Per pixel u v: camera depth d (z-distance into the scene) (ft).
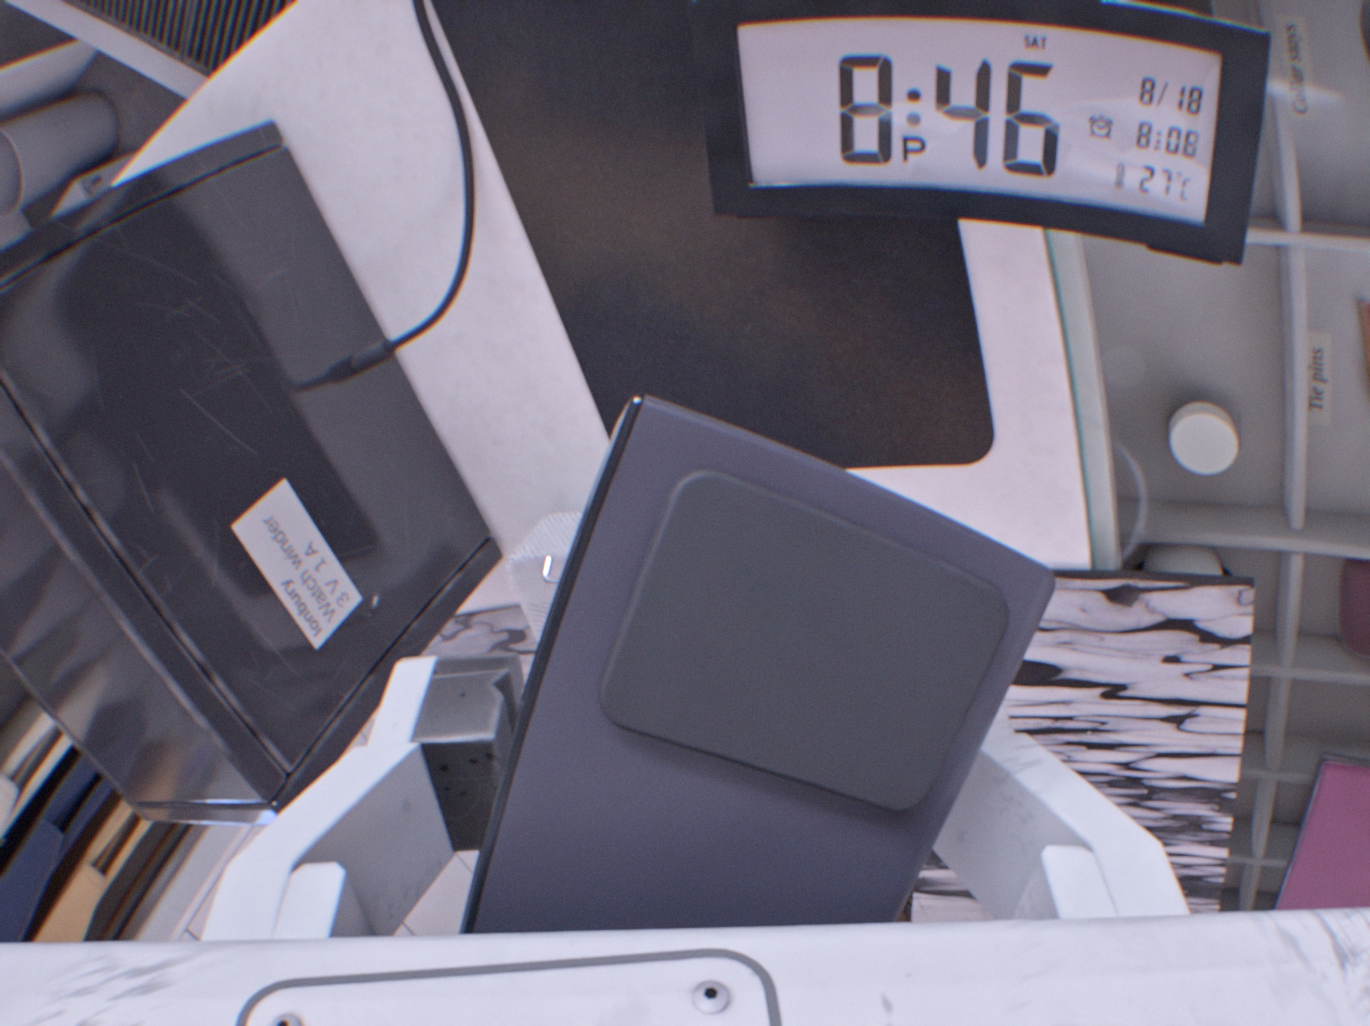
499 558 1.200
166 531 0.705
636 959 0.198
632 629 0.203
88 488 0.603
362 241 0.794
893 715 0.228
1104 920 0.219
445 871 6.394
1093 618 1.008
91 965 0.181
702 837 0.243
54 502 0.571
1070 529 0.924
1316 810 1.087
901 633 0.217
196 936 4.417
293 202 0.701
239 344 0.715
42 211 3.045
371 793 0.261
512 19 0.522
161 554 0.706
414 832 0.292
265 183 0.653
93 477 0.604
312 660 0.928
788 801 0.243
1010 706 1.176
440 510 1.074
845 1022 0.191
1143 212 0.504
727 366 0.868
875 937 0.208
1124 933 0.214
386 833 0.277
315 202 0.729
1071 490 0.881
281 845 0.240
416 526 1.041
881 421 0.877
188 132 0.632
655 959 0.198
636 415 0.195
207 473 0.733
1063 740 1.193
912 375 0.817
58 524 0.583
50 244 0.453
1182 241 0.512
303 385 0.816
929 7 0.397
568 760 0.224
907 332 0.775
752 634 0.210
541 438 1.028
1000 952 0.207
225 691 0.822
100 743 0.948
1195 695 1.043
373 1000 0.183
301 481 0.855
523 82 0.590
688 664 0.210
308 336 0.798
